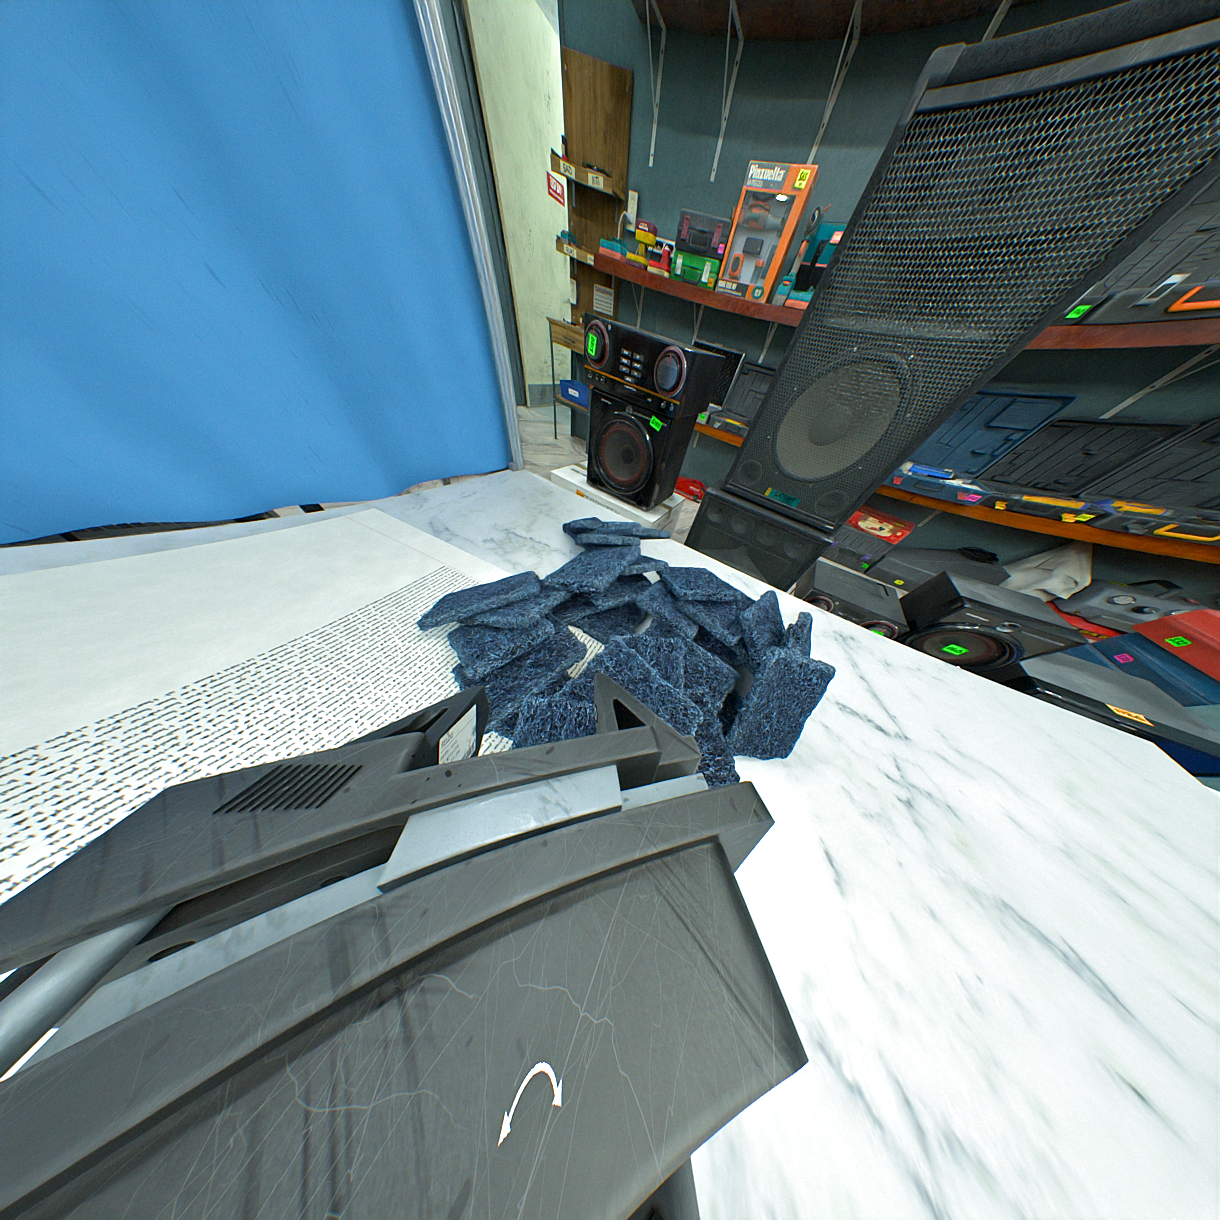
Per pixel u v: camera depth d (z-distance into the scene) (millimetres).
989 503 1754
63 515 379
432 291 497
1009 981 275
